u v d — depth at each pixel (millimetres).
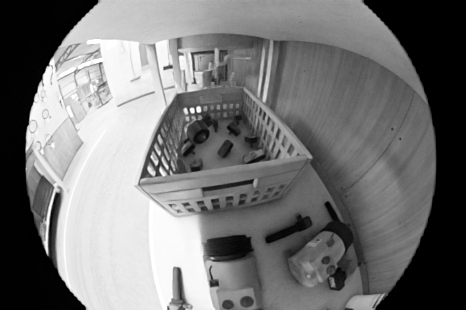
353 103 216
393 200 92
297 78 431
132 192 548
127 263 277
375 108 139
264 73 613
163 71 1684
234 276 144
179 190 200
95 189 504
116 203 481
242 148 493
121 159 717
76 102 1605
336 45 132
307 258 164
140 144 833
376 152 168
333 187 371
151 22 91
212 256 174
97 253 226
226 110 607
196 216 321
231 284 133
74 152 724
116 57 949
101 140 923
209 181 193
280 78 550
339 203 333
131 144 838
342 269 137
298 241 263
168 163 337
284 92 562
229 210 338
